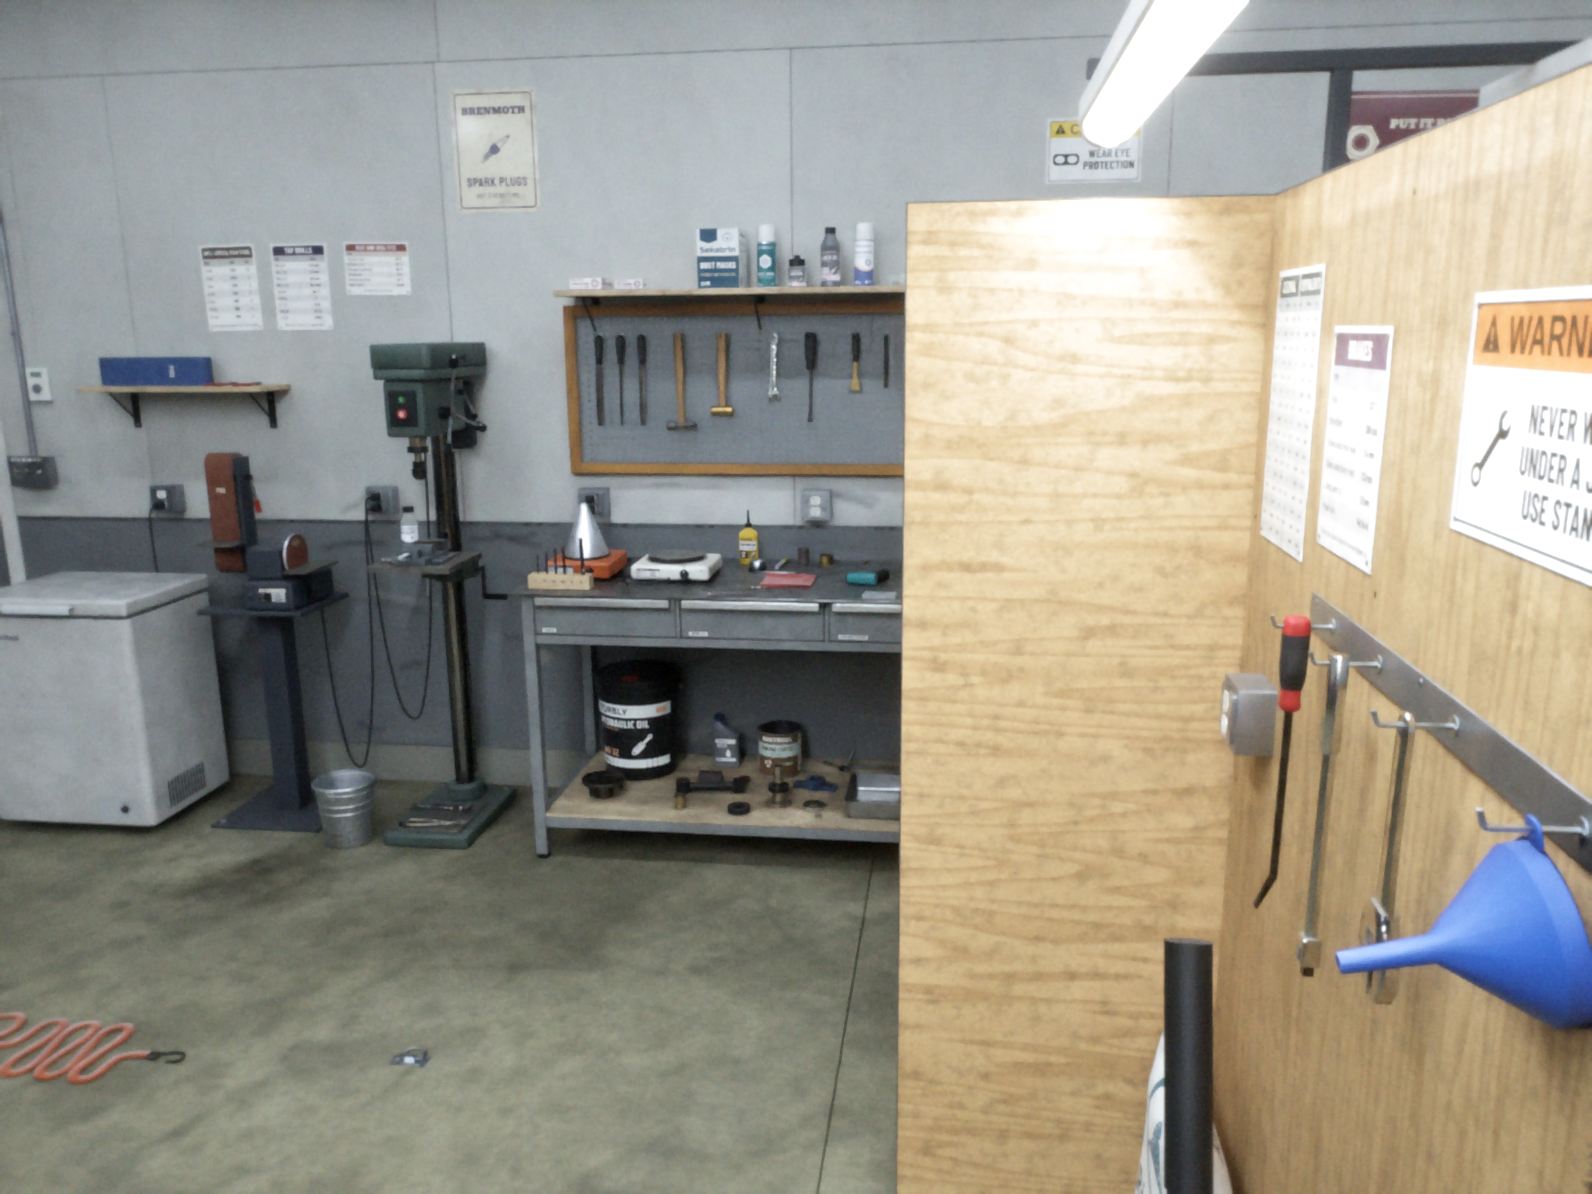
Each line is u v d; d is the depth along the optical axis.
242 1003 3.218
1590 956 0.880
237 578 4.700
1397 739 1.184
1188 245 1.946
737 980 3.309
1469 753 1.136
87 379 4.600
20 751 4.271
